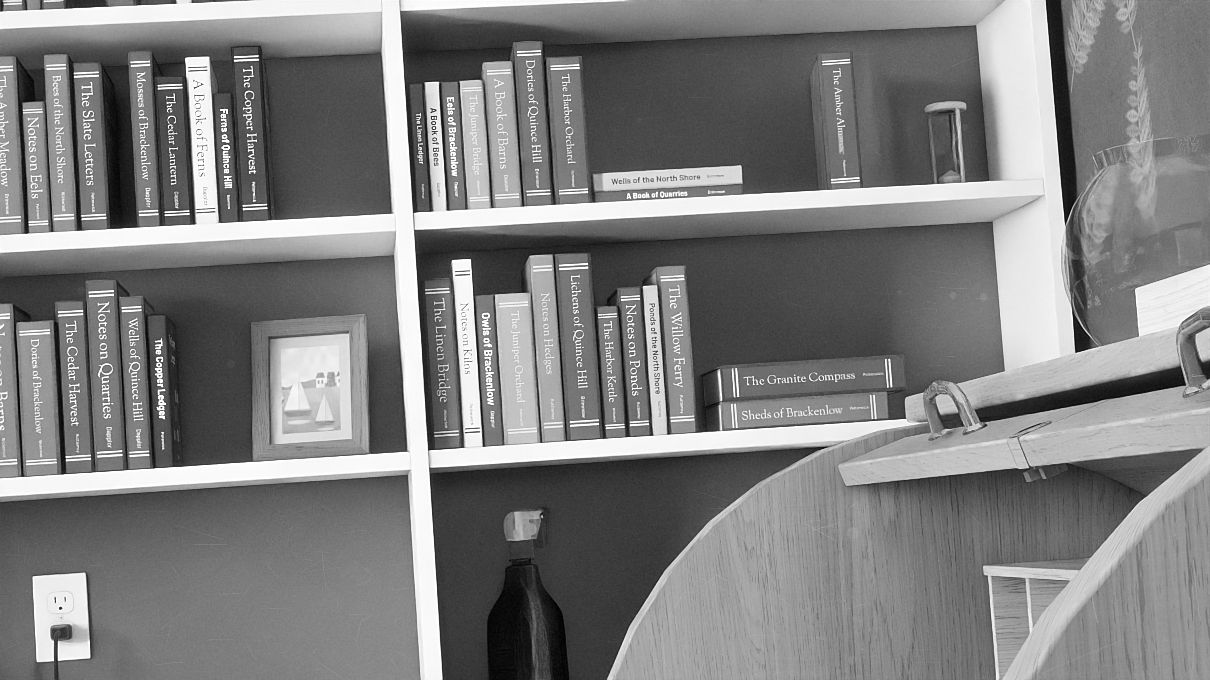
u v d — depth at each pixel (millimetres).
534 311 2906
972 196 2953
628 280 3153
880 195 2941
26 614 3033
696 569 2111
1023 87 3028
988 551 2141
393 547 3090
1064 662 911
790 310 3173
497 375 2898
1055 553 2147
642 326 2928
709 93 3186
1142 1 2695
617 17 3021
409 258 2868
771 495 2124
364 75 3138
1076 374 1659
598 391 2907
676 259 3162
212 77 2932
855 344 3179
